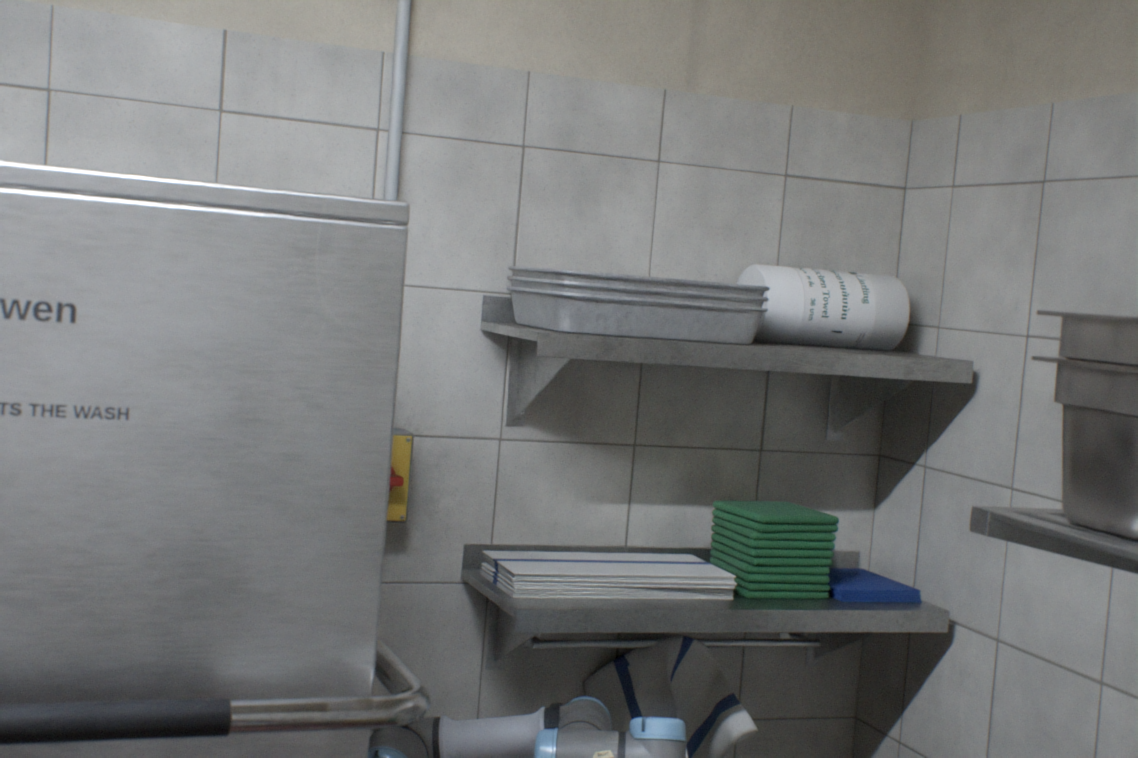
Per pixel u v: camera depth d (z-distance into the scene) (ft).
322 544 4.245
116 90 6.209
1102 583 6.040
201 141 6.337
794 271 6.988
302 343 4.178
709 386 7.224
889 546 7.455
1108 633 5.996
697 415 7.216
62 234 3.946
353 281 4.210
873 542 7.590
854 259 7.430
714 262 7.176
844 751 7.652
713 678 7.083
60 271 3.952
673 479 7.202
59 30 6.119
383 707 4.106
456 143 6.703
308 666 4.263
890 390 7.024
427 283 6.713
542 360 6.590
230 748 4.209
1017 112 6.709
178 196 4.034
